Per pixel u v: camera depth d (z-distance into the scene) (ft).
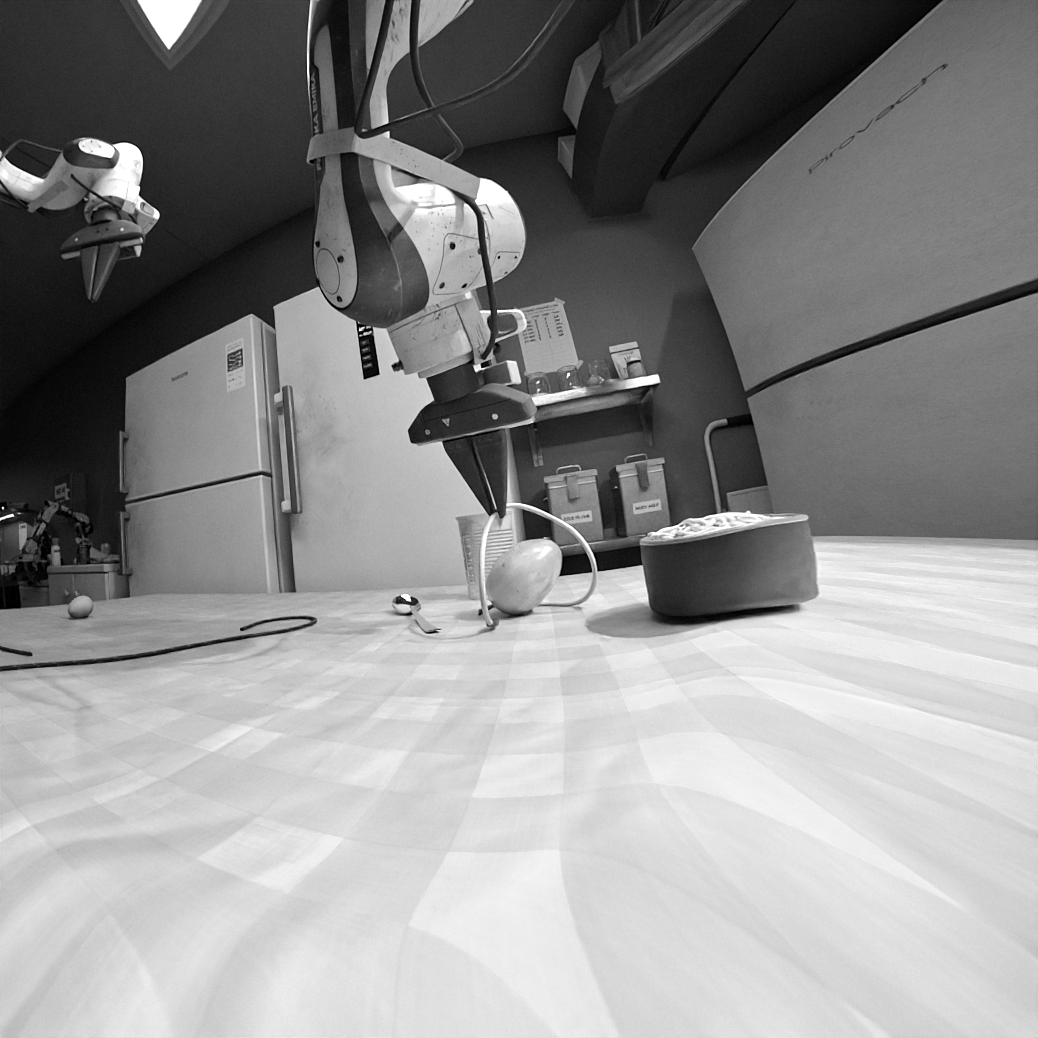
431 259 0.819
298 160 5.746
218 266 8.019
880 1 2.896
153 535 4.831
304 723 0.738
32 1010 0.191
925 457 1.892
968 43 1.863
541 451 4.746
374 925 0.215
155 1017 0.178
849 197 2.027
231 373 4.369
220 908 0.239
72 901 0.233
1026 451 1.739
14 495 12.661
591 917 0.201
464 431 1.343
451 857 0.300
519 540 3.178
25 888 0.244
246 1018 0.173
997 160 1.765
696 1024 0.177
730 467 3.372
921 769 0.325
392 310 0.881
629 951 0.191
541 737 0.530
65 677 1.059
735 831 0.250
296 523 3.827
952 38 1.893
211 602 3.091
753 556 0.657
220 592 4.205
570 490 3.943
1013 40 1.797
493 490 1.402
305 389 3.895
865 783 0.302
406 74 3.878
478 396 1.250
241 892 0.269
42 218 5.761
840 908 0.224
